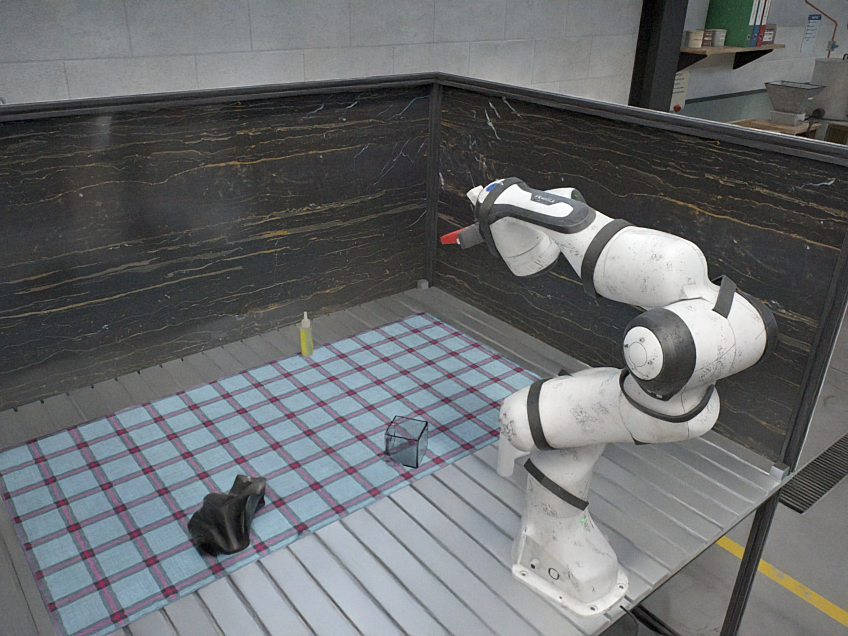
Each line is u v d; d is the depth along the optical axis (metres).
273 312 2.135
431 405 1.806
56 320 1.740
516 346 2.106
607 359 1.954
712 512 1.473
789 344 1.539
